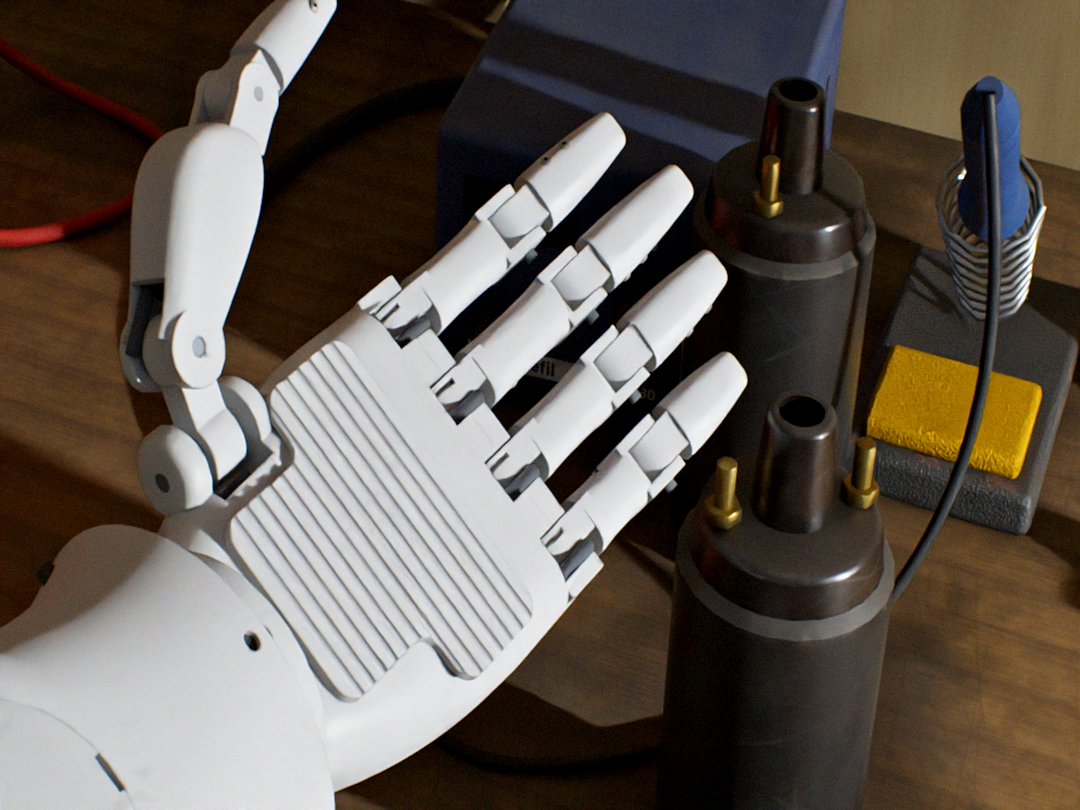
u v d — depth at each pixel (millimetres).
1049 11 935
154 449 475
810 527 575
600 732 698
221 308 481
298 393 496
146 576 433
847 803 609
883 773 690
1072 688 722
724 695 585
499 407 818
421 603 489
